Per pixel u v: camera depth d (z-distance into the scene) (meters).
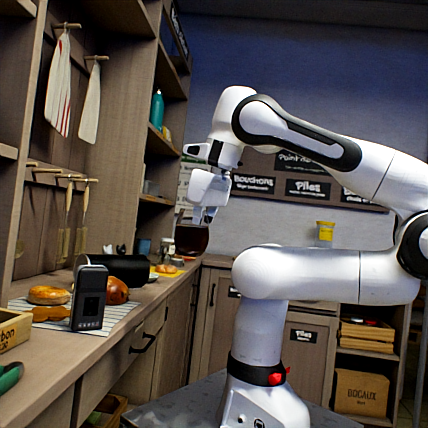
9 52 0.649
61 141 1.179
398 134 2.404
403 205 0.677
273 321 0.753
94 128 1.251
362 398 2.040
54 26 1.019
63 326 0.698
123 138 1.349
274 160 2.419
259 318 0.753
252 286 0.671
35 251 1.105
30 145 1.021
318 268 0.700
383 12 2.261
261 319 0.751
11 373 0.454
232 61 2.504
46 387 0.470
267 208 2.455
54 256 1.219
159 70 1.657
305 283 0.699
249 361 0.736
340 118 2.436
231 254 2.464
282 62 2.477
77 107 1.256
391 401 2.039
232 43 2.507
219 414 0.762
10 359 0.537
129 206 1.340
